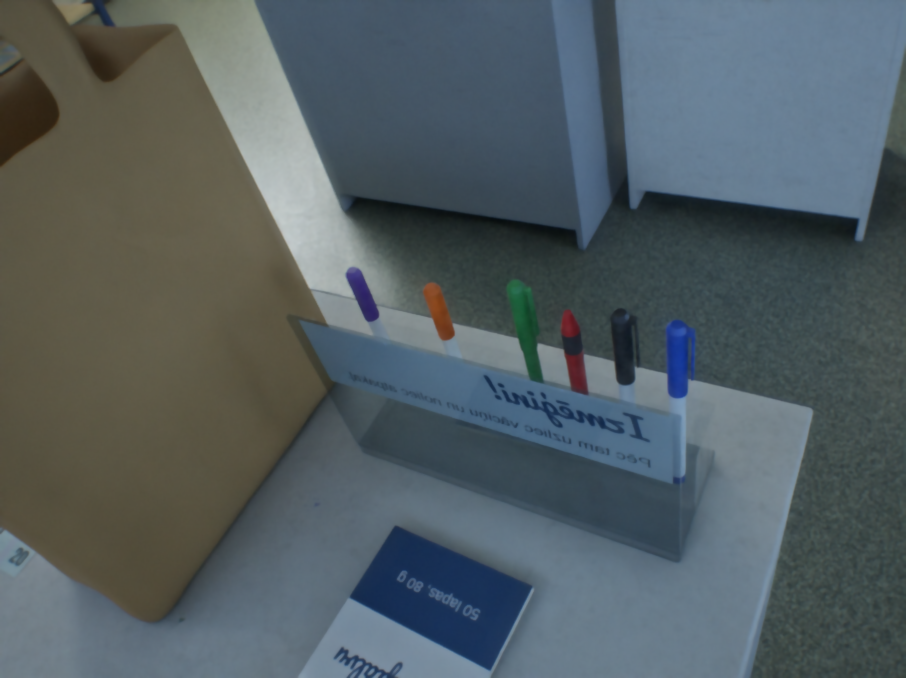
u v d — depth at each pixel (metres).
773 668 1.194
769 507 0.451
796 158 1.711
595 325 1.795
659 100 1.771
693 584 0.430
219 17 3.895
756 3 1.496
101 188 0.381
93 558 0.425
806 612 1.241
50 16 0.335
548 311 1.862
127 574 0.450
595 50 1.754
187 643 0.475
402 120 1.948
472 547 0.478
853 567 1.273
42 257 0.360
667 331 0.363
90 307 0.392
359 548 0.496
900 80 2.200
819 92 1.570
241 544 0.519
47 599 0.522
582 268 1.941
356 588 0.469
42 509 0.389
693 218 1.979
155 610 0.476
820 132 1.636
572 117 1.717
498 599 0.443
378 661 0.433
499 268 2.014
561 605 0.439
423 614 0.447
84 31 0.450
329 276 2.155
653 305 1.797
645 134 1.862
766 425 0.490
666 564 0.442
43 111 0.448
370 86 1.910
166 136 0.411
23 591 0.532
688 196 2.045
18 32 0.324
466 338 0.607
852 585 1.253
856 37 1.451
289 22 1.875
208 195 0.447
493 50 1.650
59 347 0.381
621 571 0.445
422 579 0.463
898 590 1.230
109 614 0.503
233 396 0.501
